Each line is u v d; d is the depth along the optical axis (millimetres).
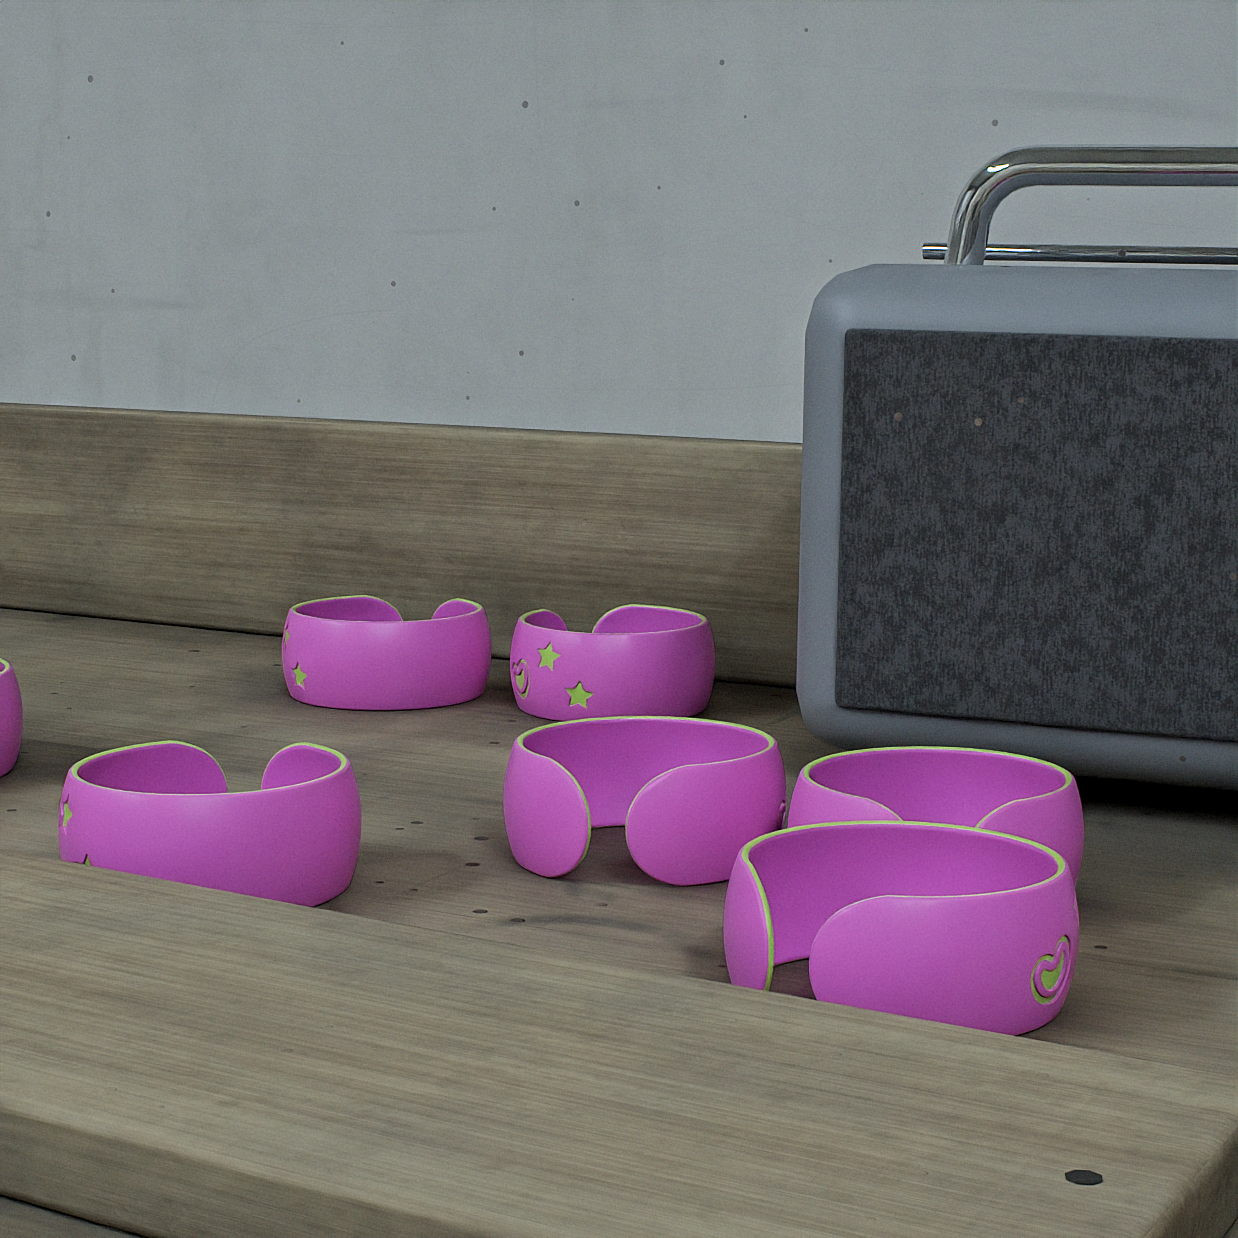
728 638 861
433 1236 341
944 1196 346
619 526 876
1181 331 624
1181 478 626
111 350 1001
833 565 671
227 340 974
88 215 998
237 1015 424
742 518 852
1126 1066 403
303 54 939
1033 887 473
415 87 917
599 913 561
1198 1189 356
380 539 924
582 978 449
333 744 748
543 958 461
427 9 910
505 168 904
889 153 834
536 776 588
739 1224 335
